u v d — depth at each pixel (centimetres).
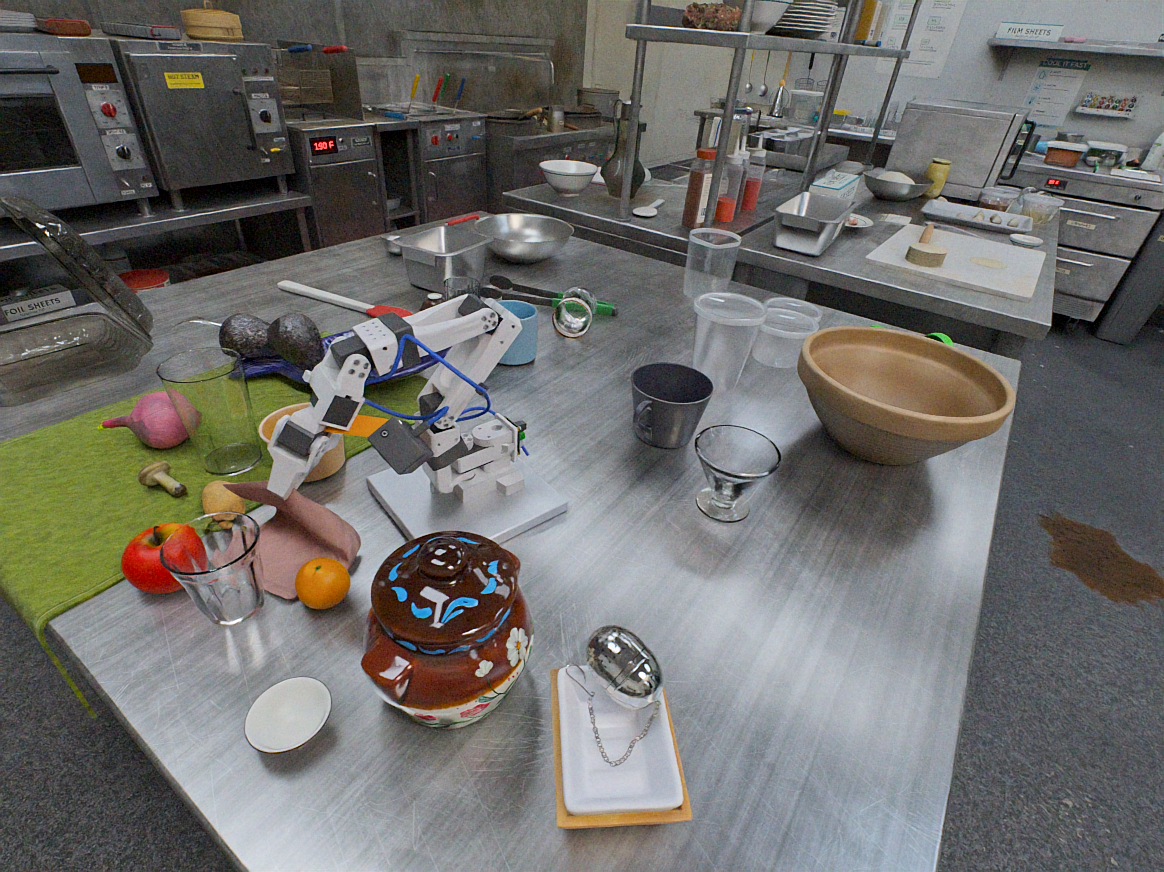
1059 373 317.5
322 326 110.6
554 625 59.0
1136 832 128.0
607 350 110.5
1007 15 362.1
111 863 111.0
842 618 62.3
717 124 439.6
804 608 63.0
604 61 519.1
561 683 48.5
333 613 58.4
